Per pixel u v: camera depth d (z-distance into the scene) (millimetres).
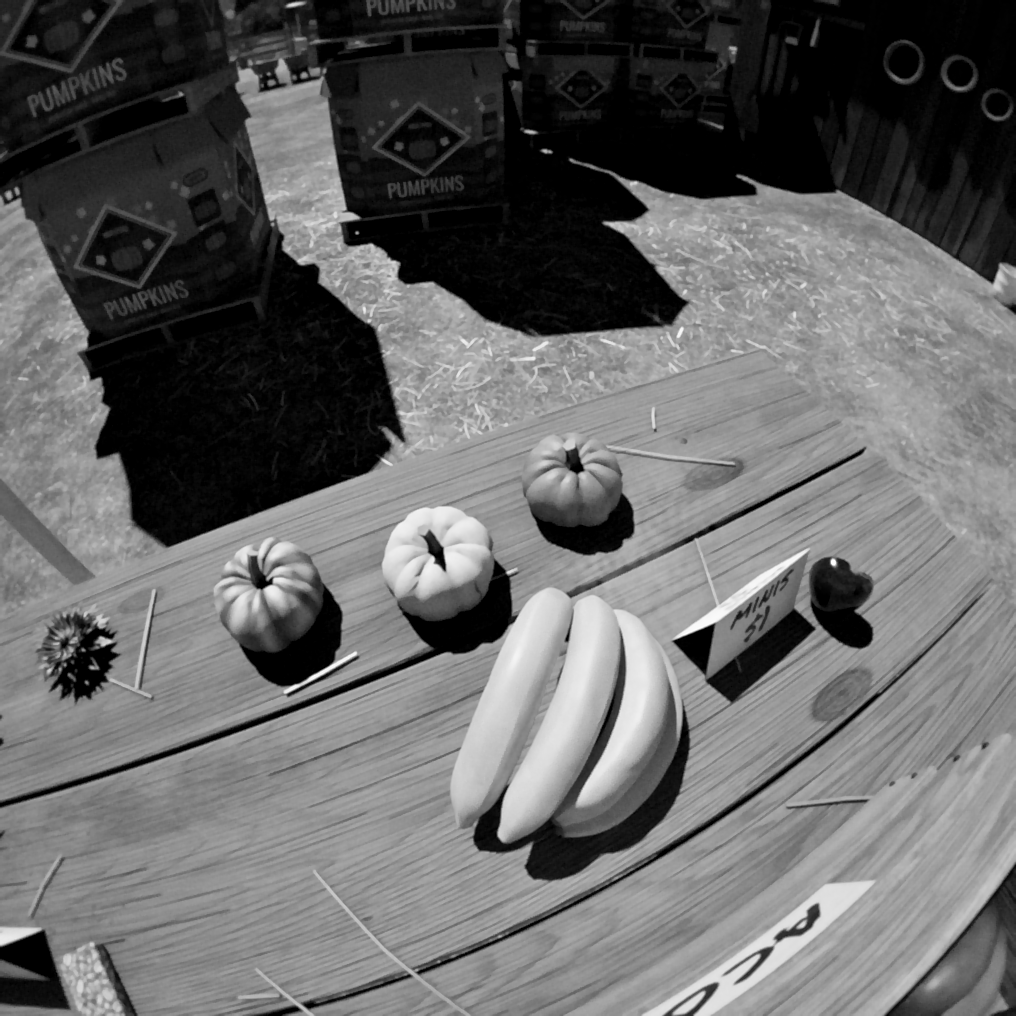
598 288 2486
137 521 1594
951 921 107
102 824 297
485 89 2425
